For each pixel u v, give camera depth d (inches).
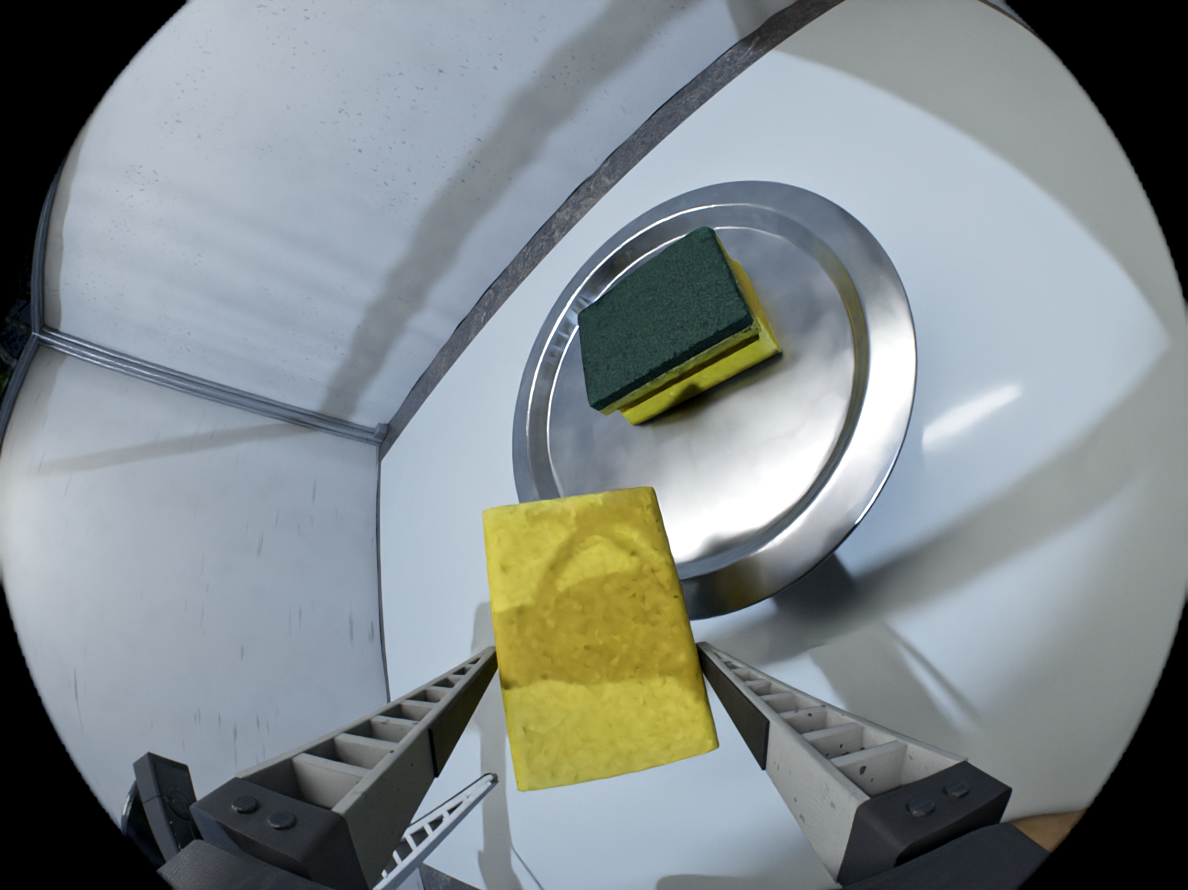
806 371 7.48
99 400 18.37
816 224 7.24
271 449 29.58
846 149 11.53
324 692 23.27
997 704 5.88
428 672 22.50
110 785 7.24
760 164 14.19
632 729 4.47
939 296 8.92
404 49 14.13
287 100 13.85
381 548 31.92
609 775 4.16
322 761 2.11
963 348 8.32
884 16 10.26
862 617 8.86
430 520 26.13
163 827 2.74
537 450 12.24
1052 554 5.92
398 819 2.14
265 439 29.49
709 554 8.06
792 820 8.16
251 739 17.83
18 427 10.52
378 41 13.30
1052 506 6.14
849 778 2.05
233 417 27.95
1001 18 5.16
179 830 3.03
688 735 4.45
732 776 9.76
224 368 26.24
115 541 16.55
